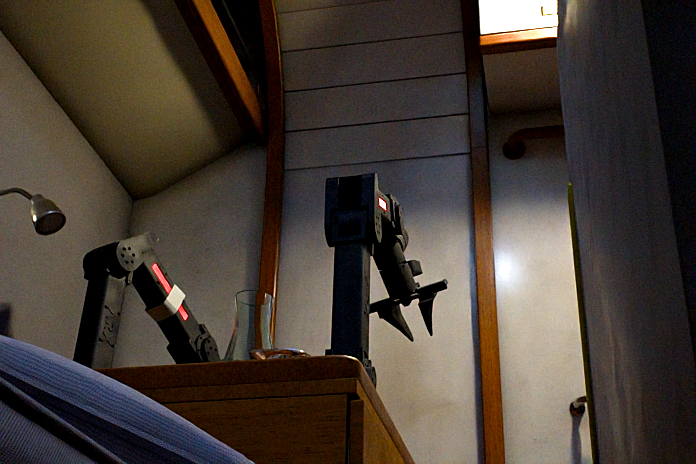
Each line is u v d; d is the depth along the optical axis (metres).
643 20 0.269
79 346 1.685
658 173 0.260
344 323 1.551
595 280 0.538
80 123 2.152
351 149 2.377
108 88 2.099
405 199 2.294
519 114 2.339
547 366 2.049
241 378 1.245
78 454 0.396
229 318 2.242
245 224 2.347
